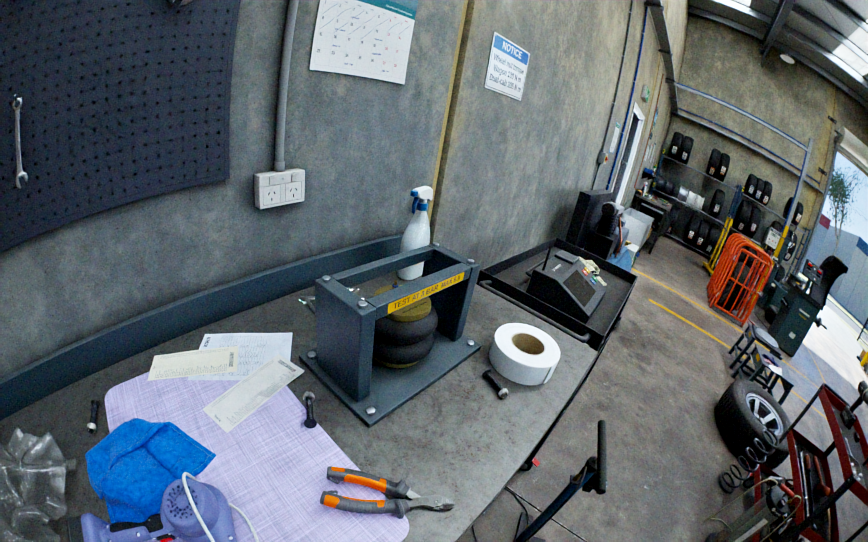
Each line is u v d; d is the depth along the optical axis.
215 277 0.691
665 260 5.193
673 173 6.827
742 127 4.979
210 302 0.677
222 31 0.406
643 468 1.543
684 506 1.312
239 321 0.727
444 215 1.255
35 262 0.331
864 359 3.616
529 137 1.452
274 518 0.388
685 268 5.132
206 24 0.374
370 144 0.845
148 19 0.286
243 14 0.423
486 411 0.626
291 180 0.696
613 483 1.460
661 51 2.863
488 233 1.586
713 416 1.933
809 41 1.834
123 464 0.343
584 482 0.888
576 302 1.140
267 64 0.528
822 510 0.532
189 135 0.480
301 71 0.592
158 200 0.508
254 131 0.596
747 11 2.702
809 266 2.745
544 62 1.234
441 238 1.313
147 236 0.520
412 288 0.562
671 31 3.257
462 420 0.600
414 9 0.677
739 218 5.435
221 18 0.387
